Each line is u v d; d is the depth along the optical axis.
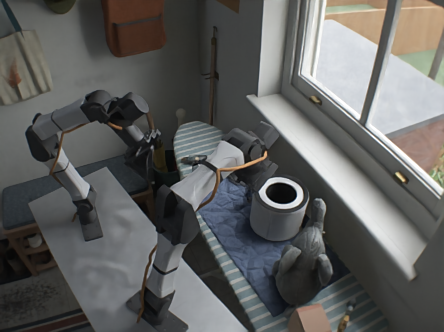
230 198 1.360
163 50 1.921
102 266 1.163
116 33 1.547
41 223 1.296
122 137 1.015
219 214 1.302
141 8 1.526
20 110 1.782
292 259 0.937
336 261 1.134
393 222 1.001
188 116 2.267
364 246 1.083
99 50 1.774
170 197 0.823
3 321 1.790
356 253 1.133
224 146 0.880
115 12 1.499
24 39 1.499
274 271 1.079
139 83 1.988
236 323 1.012
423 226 0.958
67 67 1.756
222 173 0.862
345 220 1.153
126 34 1.555
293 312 0.906
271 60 1.421
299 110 1.442
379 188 1.109
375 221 1.008
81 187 1.181
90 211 1.235
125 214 1.338
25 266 2.073
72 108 0.967
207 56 1.917
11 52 1.515
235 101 1.742
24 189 1.939
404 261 0.896
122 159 2.131
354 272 1.167
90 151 2.131
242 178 1.048
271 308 1.018
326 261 0.927
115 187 1.445
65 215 1.330
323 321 0.845
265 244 1.199
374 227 0.992
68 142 2.029
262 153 0.920
